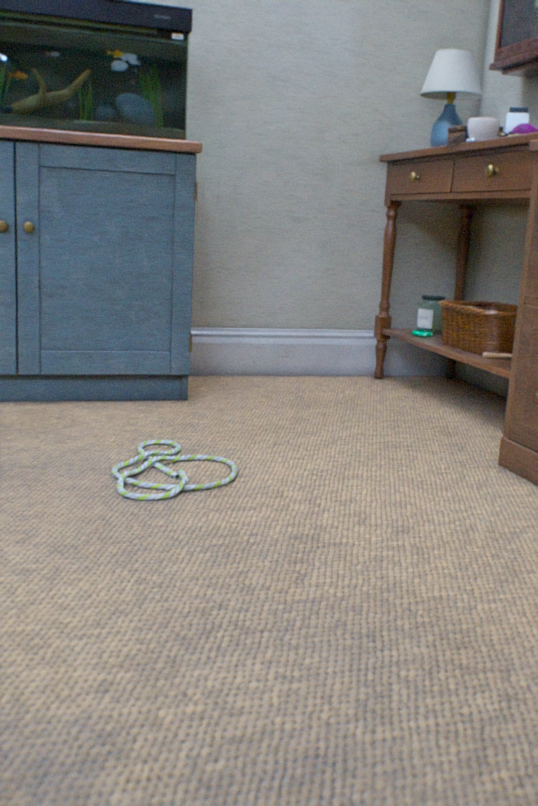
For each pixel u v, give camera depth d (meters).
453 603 1.267
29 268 2.322
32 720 0.922
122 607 1.197
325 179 2.958
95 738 0.896
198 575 1.317
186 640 1.113
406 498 1.746
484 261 3.042
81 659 1.052
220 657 1.075
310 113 2.893
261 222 2.928
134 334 2.449
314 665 1.068
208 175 2.842
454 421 2.471
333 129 2.927
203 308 2.937
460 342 2.605
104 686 0.995
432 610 1.240
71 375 2.449
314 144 2.920
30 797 0.801
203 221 2.871
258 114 2.844
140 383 2.511
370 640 1.140
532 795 0.843
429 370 3.216
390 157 2.864
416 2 2.911
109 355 2.437
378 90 2.942
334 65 2.880
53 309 2.370
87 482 1.738
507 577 1.373
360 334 3.113
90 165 2.308
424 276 3.146
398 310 3.147
